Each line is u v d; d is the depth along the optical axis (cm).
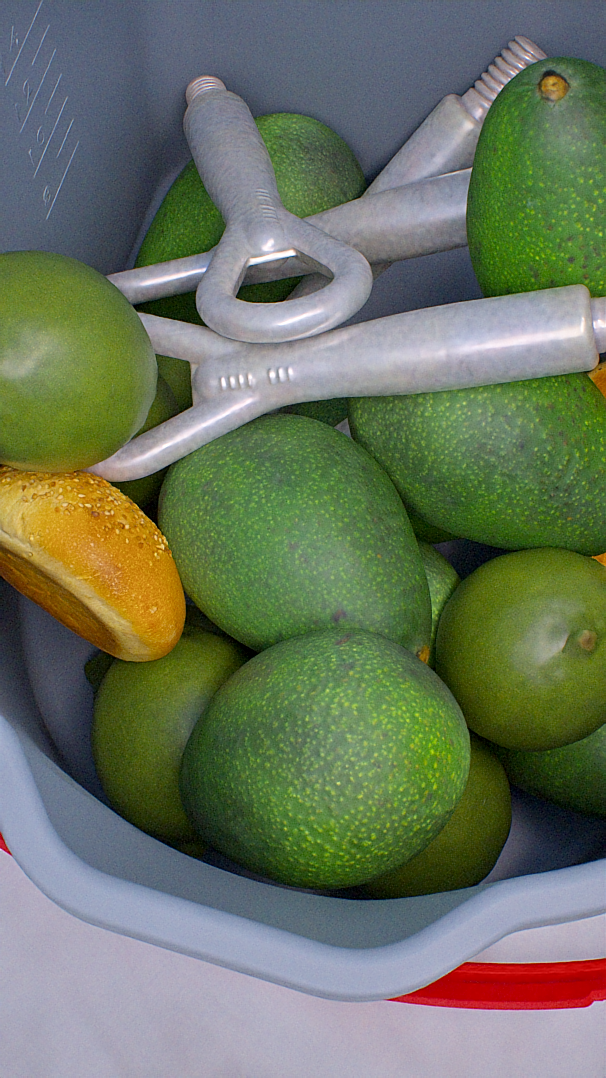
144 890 38.9
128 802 55.1
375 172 70.4
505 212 52.5
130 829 45.5
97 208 65.3
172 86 68.3
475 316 51.0
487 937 38.7
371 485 52.6
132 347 49.7
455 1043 63.4
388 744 45.9
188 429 53.1
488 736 55.5
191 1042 63.2
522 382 53.2
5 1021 63.2
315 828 46.2
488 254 53.9
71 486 52.0
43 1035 63.1
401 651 47.8
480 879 59.3
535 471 53.5
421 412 53.4
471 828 57.4
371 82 65.6
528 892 39.0
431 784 46.4
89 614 53.5
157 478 58.1
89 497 51.9
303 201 65.2
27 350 47.8
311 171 65.3
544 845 65.2
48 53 55.2
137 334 50.2
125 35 62.5
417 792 46.2
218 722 48.2
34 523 51.2
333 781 45.8
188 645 55.7
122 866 41.1
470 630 54.1
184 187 66.4
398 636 51.2
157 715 54.3
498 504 54.0
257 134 62.1
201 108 63.7
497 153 51.9
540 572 53.8
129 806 55.2
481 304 51.3
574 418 53.8
